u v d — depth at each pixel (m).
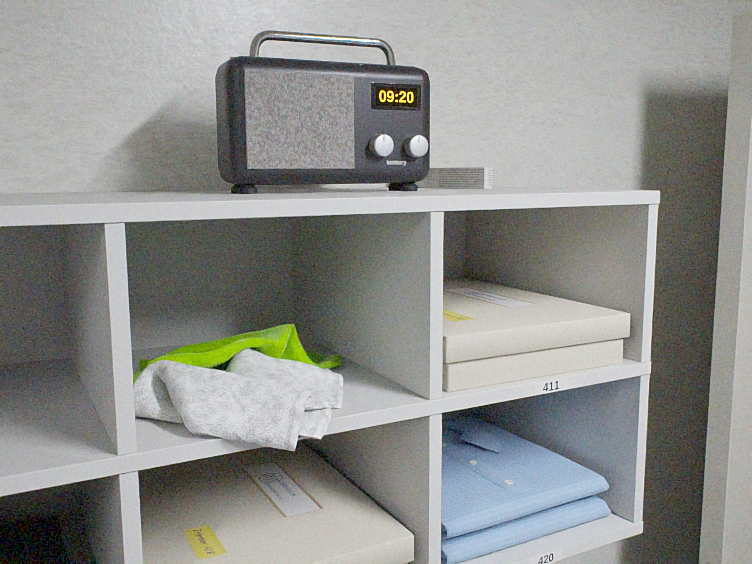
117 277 0.609
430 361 0.769
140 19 0.962
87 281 0.732
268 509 0.858
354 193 0.840
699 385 1.596
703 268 1.554
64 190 0.944
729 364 1.229
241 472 0.964
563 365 0.875
